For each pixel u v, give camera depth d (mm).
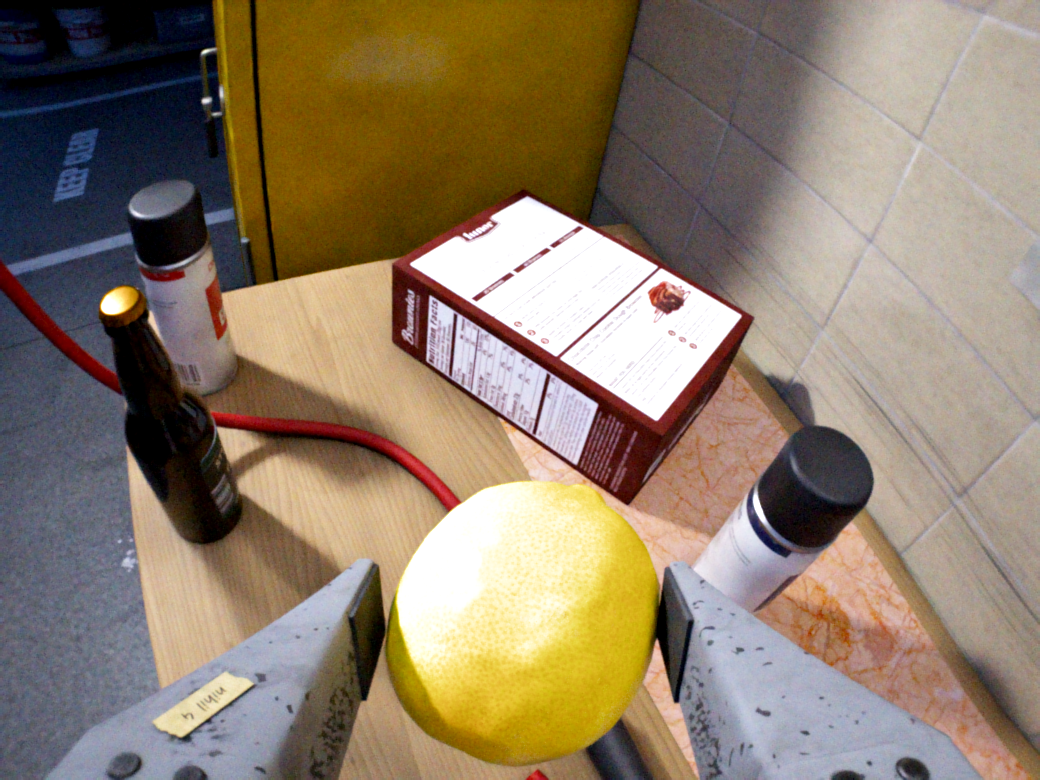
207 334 515
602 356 522
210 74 3134
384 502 518
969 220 410
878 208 494
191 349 514
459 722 113
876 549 549
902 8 401
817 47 494
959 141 397
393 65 638
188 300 478
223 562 457
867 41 442
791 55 526
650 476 562
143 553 446
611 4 680
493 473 553
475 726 112
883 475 557
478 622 115
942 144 412
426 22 614
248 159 648
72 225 2088
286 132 642
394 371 614
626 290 585
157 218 416
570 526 130
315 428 539
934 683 454
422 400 595
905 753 68
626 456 512
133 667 1137
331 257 798
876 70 446
